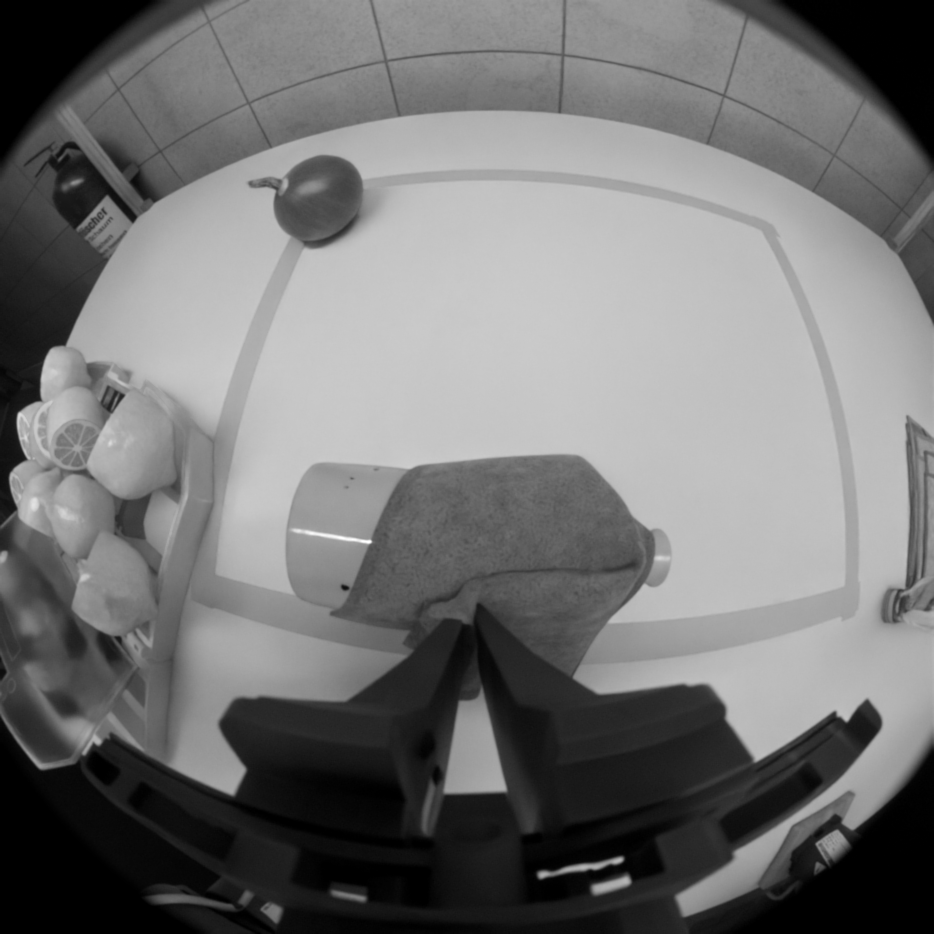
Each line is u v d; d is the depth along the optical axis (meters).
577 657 0.142
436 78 0.334
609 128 0.281
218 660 0.169
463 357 0.207
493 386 0.201
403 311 0.220
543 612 0.119
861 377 0.180
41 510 0.130
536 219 0.236
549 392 0.197
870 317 0.195
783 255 0.218
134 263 0.303
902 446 0.159
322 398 0.208
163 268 0.281
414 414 0.200
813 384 0.184
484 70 0.316
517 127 0.285
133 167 0.349
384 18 0.219
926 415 0.159
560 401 0.195
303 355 0.219
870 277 0.210
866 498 0.156
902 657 0.106
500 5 0.199
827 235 0.228
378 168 0.276
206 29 0.144
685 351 0.198
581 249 0.225
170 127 0.308
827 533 0.156
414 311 0.219
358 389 0.208
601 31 0.214
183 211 0.318
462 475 0.137
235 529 0.191
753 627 0.150
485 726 0.153
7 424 1.607
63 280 0.601
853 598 0.139
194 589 0.182
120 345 0.256
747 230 0.227
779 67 0.139
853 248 0.223
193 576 0.185
